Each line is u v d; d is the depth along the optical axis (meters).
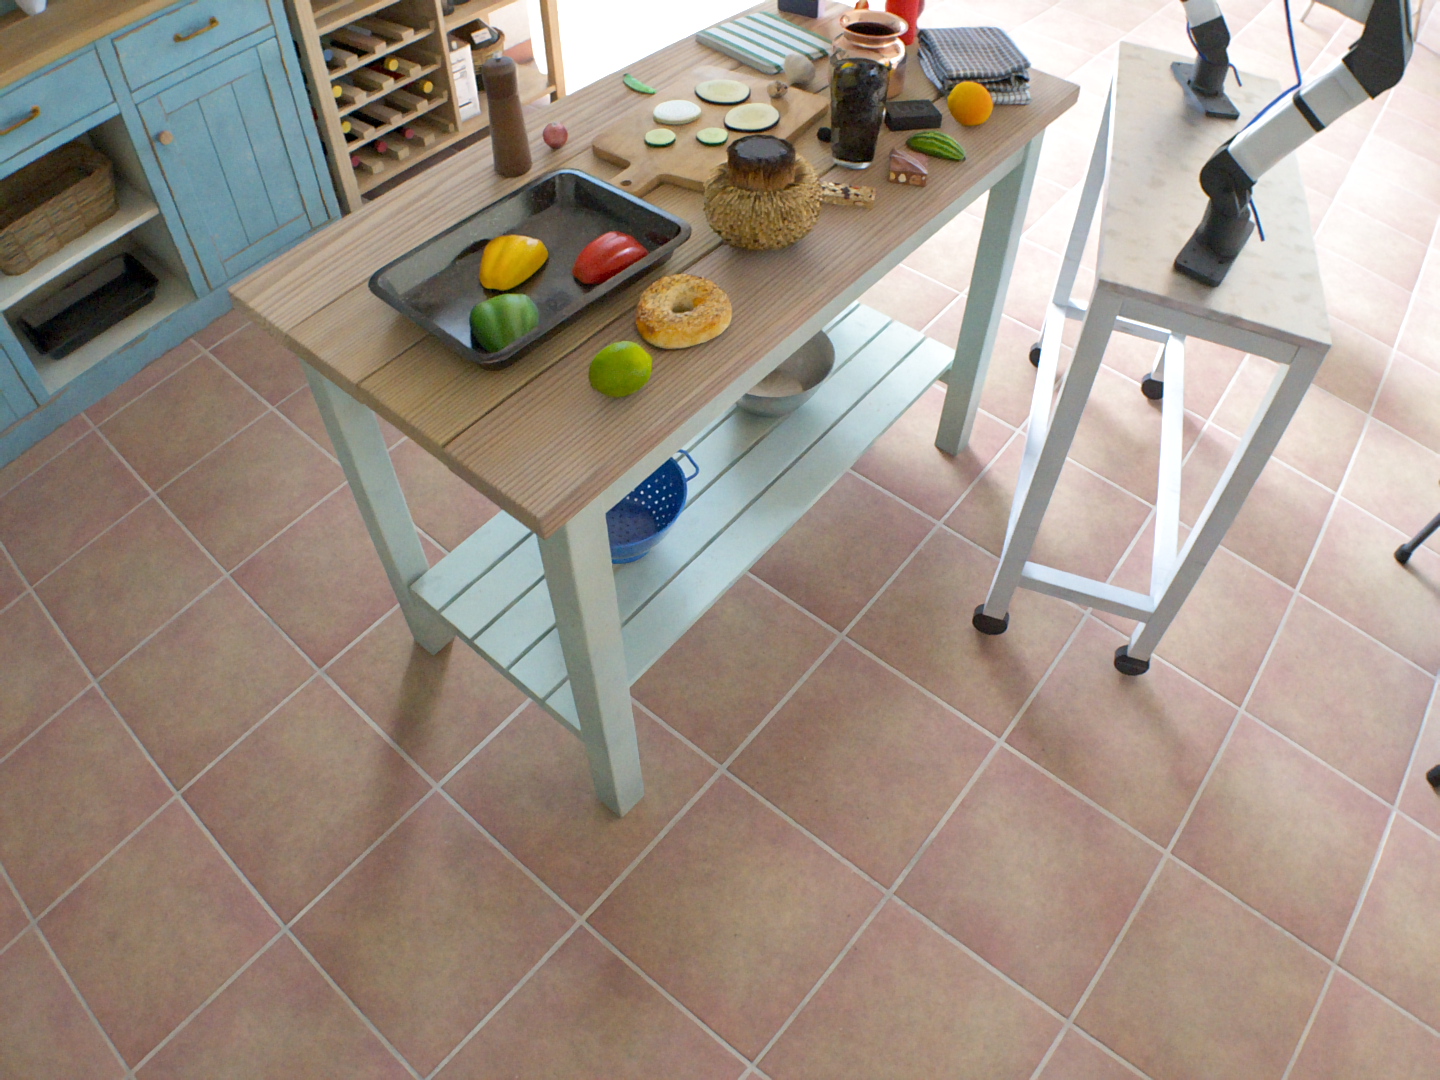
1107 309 1.236
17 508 2.124
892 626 1.881
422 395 1.053
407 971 1.484
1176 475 1.833
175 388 2.366
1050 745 1.712
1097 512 2.047
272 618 1.917
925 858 1.591
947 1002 1.439
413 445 2.208
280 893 1.561
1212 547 1.468
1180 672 1.796
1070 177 2.899
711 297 1.083
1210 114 1.505
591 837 1.629
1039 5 3.813
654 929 1.529
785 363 1.975
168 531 2.066
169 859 1.594
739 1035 1.420
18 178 2.176
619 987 1.470
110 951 1.484
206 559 2.014
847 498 2.083
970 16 3.705
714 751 1.726
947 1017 1.424
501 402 1.047
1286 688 1.761
